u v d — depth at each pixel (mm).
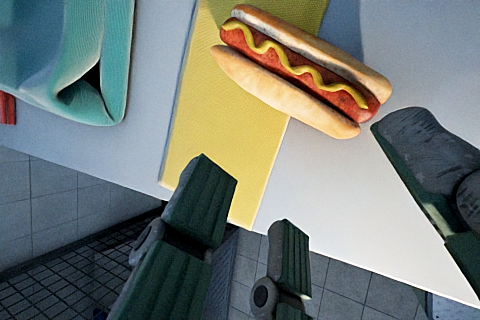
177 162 261
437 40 154
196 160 76
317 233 203
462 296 163
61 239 890
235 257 1304
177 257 53
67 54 220
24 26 317
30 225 786
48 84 215
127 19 258
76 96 242
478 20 145
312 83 150
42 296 867
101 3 241
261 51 155
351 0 173
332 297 1093
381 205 178
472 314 666
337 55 144
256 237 1241
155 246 51
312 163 198
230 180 82
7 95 414
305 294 84
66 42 218
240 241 1289
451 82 153
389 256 180
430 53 157
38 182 784
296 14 189
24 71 293
